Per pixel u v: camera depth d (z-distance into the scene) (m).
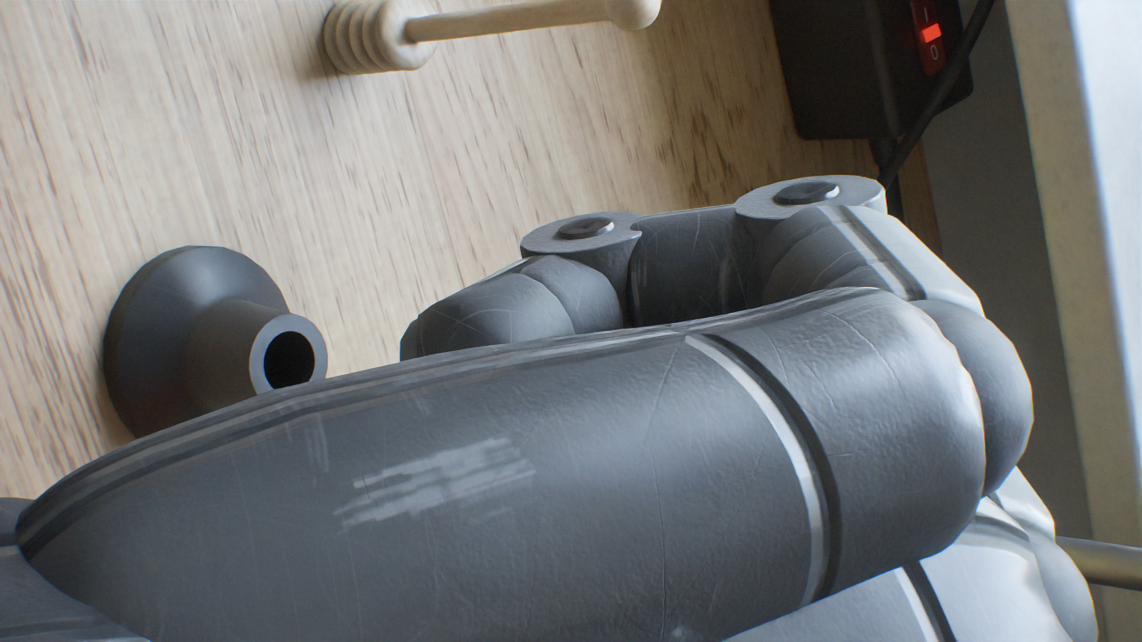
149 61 0.419
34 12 0.396
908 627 0.112
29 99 0.396
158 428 0.416
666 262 0.153
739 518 0.104
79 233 0.407
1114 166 0.520
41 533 0.095
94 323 0.412
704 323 0.113
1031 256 0.803
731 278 0.152
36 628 0.089
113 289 0.415
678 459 0.103
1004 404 0.116
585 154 0.528
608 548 0.100
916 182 0.658
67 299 0.406
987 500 0.123
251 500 0.096
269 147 0.445
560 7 0.400
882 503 0.109
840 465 0.107
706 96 0.568
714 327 0.113
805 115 0.594
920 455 0.110
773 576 0.106
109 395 0.415
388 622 0.095
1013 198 0.797
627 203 0.543
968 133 0.800
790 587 0.108
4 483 0.396
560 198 0.522
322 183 0.458
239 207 0.440
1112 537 0.560
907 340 0.112
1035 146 0.523
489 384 0.104
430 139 0.484
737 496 0.104
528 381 0.105
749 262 0.151
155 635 0.091
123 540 0.093
